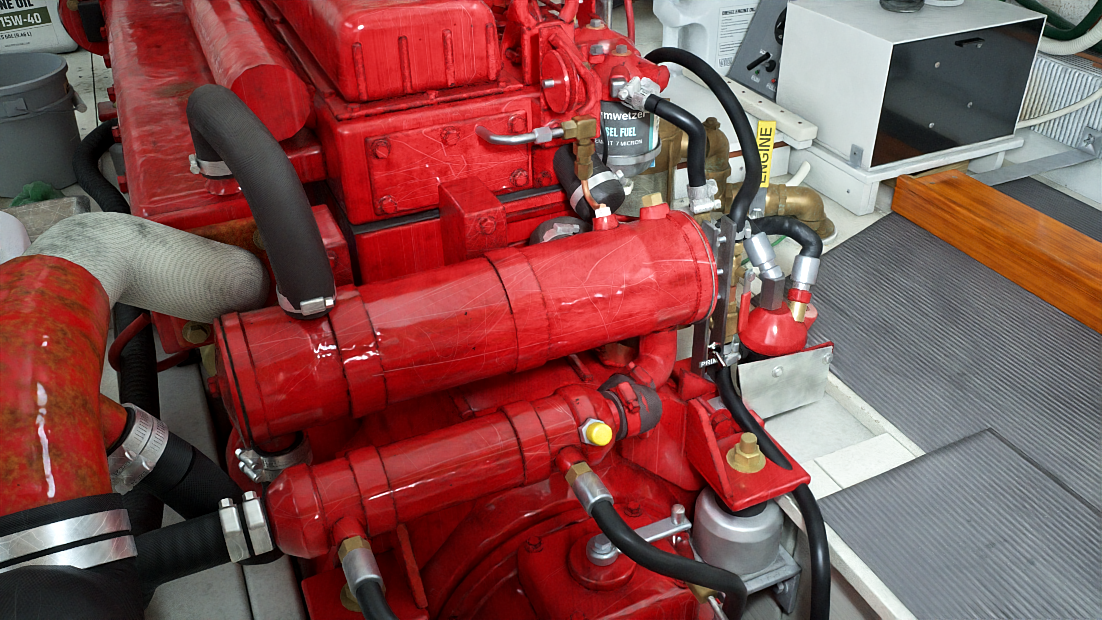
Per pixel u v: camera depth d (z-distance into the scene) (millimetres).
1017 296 1204
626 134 963
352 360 694
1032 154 1554
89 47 1424
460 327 726
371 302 716
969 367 1079
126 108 959
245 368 669
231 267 730
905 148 1380
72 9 1379
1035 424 992
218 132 683
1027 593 804
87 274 617
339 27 774
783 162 1518
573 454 689
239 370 667
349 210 824
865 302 1199
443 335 721
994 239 1242
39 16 2081
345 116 790
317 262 677
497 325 737
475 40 814
